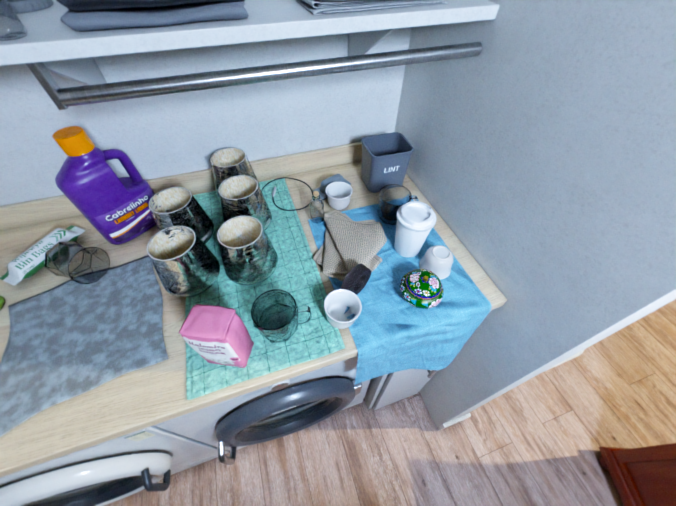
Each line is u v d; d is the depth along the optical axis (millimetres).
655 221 396
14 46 376
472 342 878
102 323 643
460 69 661
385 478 1196
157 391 560
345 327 616
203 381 567
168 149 821
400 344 656
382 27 496
